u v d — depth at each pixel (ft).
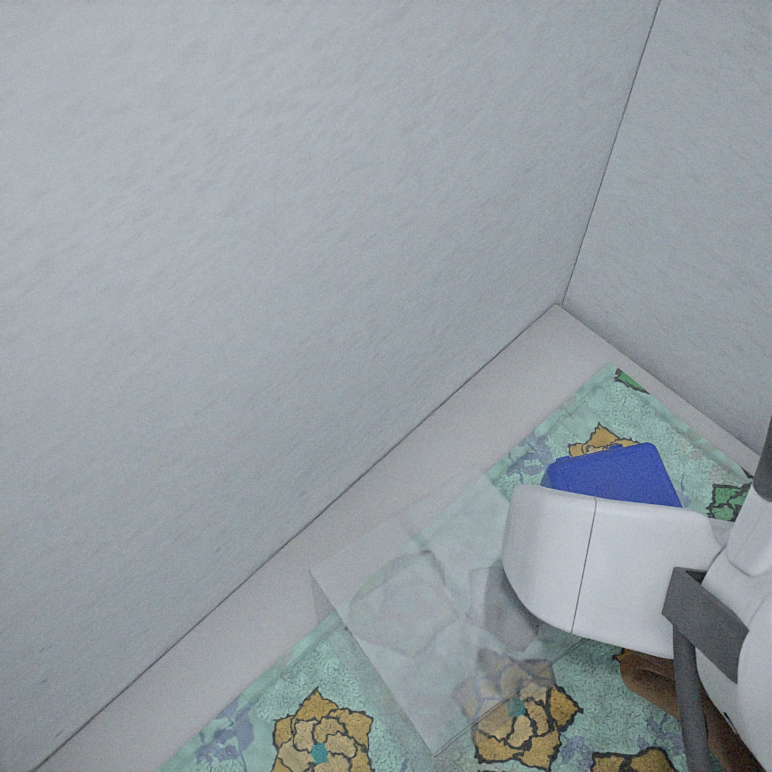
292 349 1.310
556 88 1.404
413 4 0.999
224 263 1.047
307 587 1.776
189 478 1.331
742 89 1.464
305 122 0.990
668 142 1.641
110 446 1.118
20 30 0.670
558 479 1.693
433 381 1.864
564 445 1.929
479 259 1.621
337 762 1.605
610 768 1.610
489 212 1.519
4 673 1.297
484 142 1.340
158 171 0.870
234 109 0.893
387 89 1.066
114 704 1.660
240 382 1.258
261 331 1.210
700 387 2.011
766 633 0.851
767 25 1.366
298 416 1.477
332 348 1.407
